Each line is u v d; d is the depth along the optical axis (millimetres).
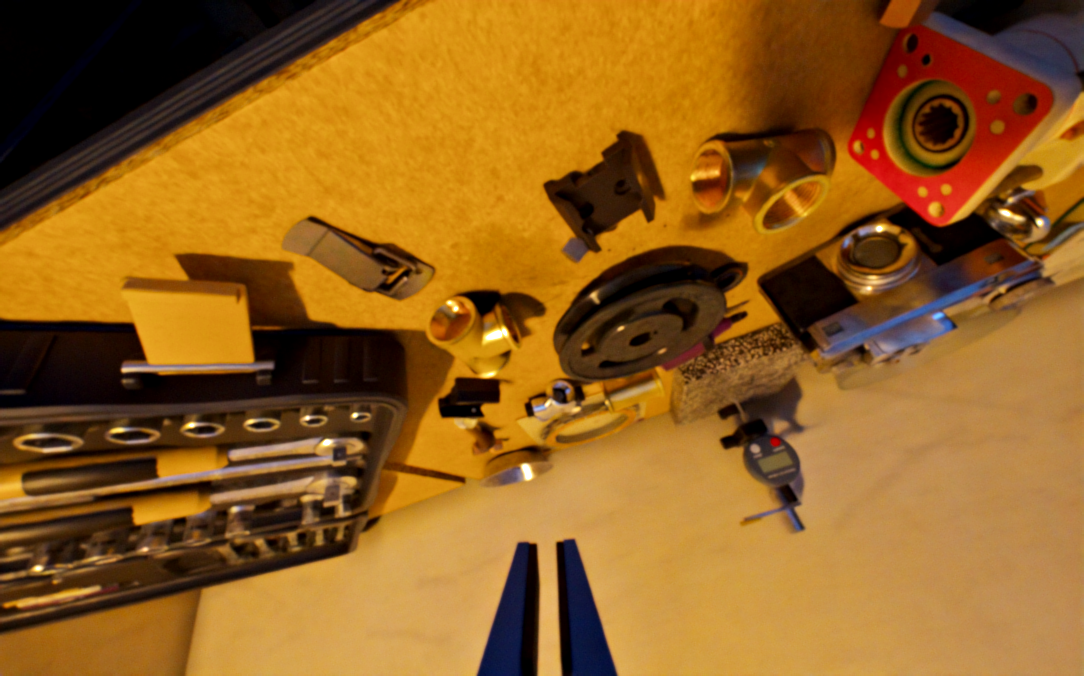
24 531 256
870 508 495
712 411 550
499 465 540
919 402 529
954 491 477
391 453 437
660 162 192
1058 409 481
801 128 198
